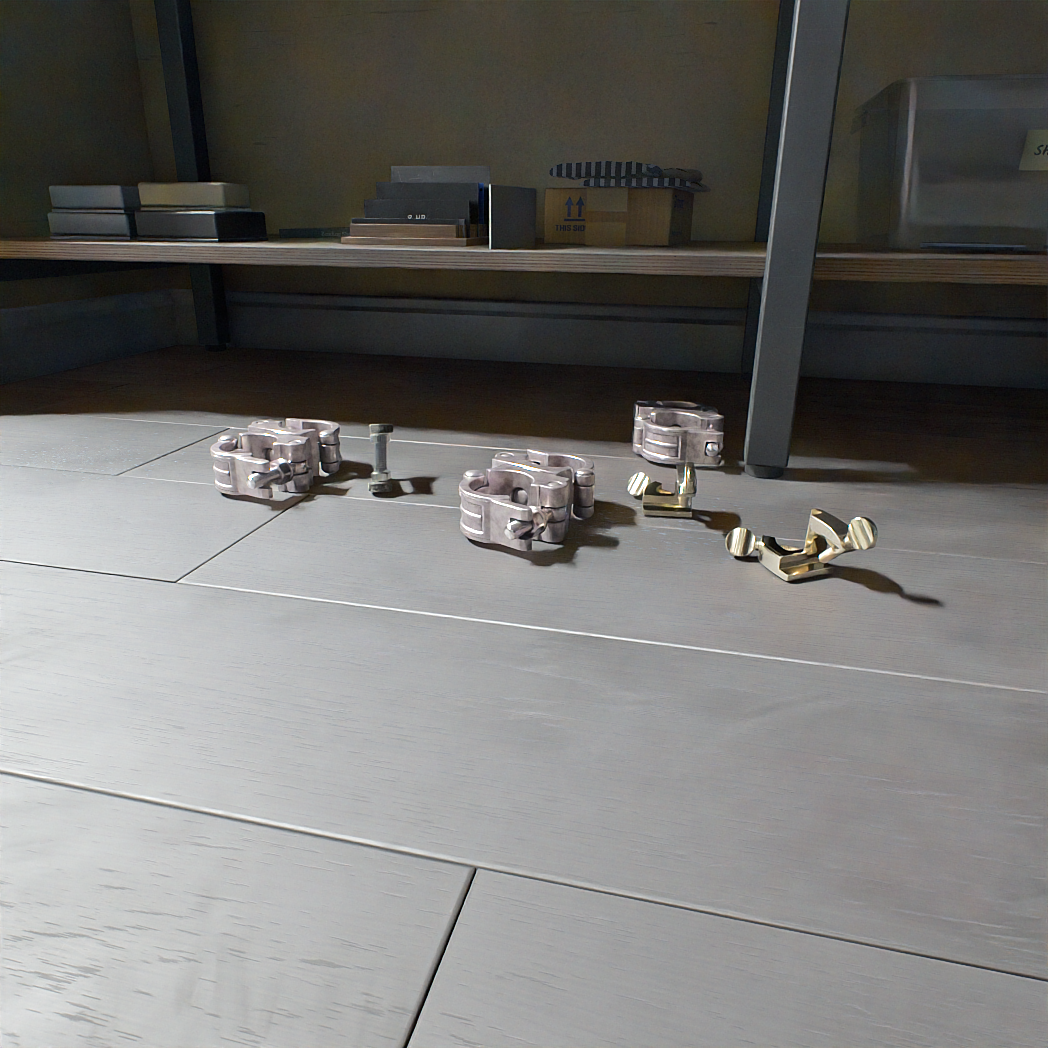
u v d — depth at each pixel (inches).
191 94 50.94
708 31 45.17
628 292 51.11
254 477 26.23
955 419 39.43
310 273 55.84
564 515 23.80
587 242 37.52
